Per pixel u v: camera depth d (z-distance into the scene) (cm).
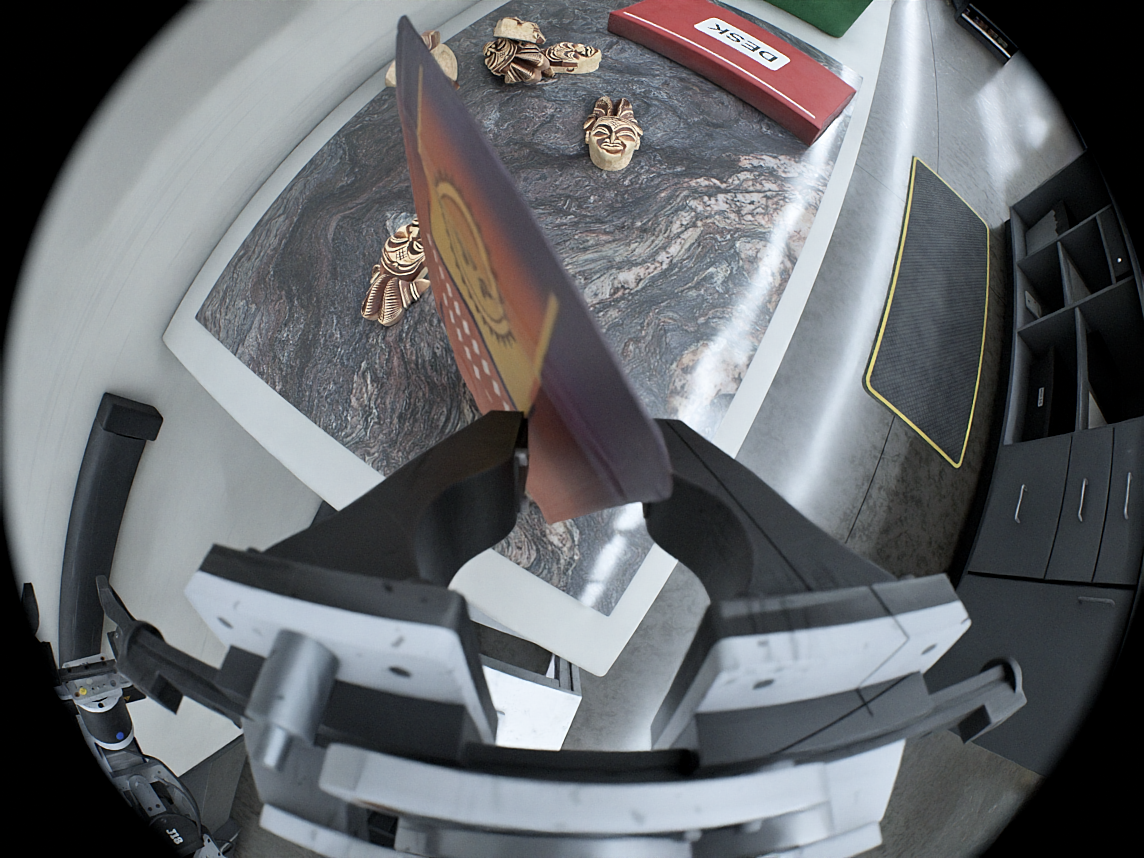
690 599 117.8
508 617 27.9
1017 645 70.2
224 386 29.1
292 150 33.1
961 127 161.2
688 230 32.1
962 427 128.2
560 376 7.3
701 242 32.0
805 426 125.9
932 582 5.1
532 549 28.5
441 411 29.4
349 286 30.4
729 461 9.6
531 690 68.7
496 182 5.6
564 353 6.5
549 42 35.2
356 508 7.6
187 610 48.8
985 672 5.0
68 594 21.3
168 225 24.1
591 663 27.7
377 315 29.6
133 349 26.6
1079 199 91.1
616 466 7.3
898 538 122.5
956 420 128.4
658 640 115.9
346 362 29.6
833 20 36.1
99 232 16.8
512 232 6.0
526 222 5.3
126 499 29.6
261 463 57.9
